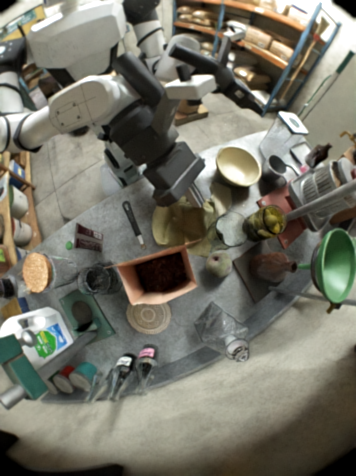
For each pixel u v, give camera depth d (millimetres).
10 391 64
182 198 420
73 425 160
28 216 1249
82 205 1383
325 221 368
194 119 1574
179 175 249
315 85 945
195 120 1598
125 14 132
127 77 139
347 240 183
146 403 259
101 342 420
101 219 494
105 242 481
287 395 128
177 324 441
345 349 119
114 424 183
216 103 1694
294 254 488
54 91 840
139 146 197
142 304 447
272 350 265
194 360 374
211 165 539
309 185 342
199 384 278
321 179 290
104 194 1406
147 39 244
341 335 153
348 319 167
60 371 342
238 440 84
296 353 207
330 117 474
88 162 1472
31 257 302
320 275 169
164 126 175
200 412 184
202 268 474
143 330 431
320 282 169
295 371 167
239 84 249
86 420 192
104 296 450
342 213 428
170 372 359
